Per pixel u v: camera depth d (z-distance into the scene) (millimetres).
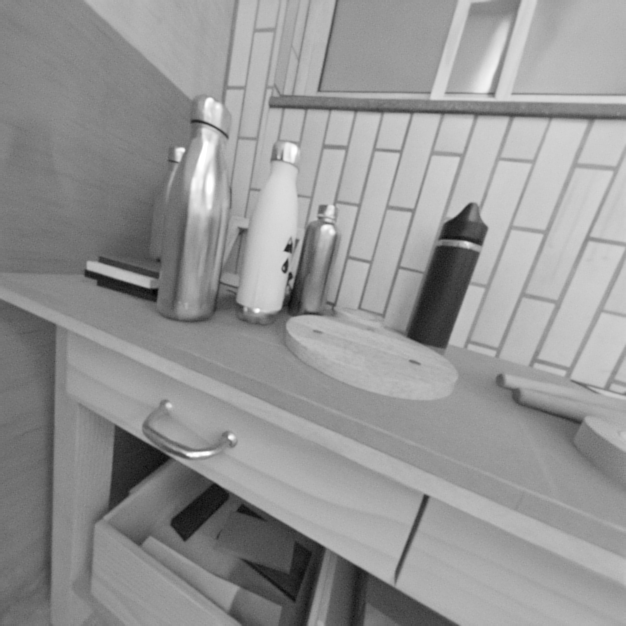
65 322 280
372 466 178
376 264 581
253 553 530
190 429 282
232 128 662
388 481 211
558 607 180
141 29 456
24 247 391
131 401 310
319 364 243
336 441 186
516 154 473
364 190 572
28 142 365
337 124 573
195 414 276
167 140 556
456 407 234
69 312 272
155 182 557
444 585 206
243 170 666
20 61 338
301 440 235
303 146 605
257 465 256
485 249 507
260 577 513
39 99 363
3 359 403
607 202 439
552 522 144
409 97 612
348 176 579
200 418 274
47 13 349
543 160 461
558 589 178
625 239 438
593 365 472
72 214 435
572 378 484
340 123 571
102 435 430
